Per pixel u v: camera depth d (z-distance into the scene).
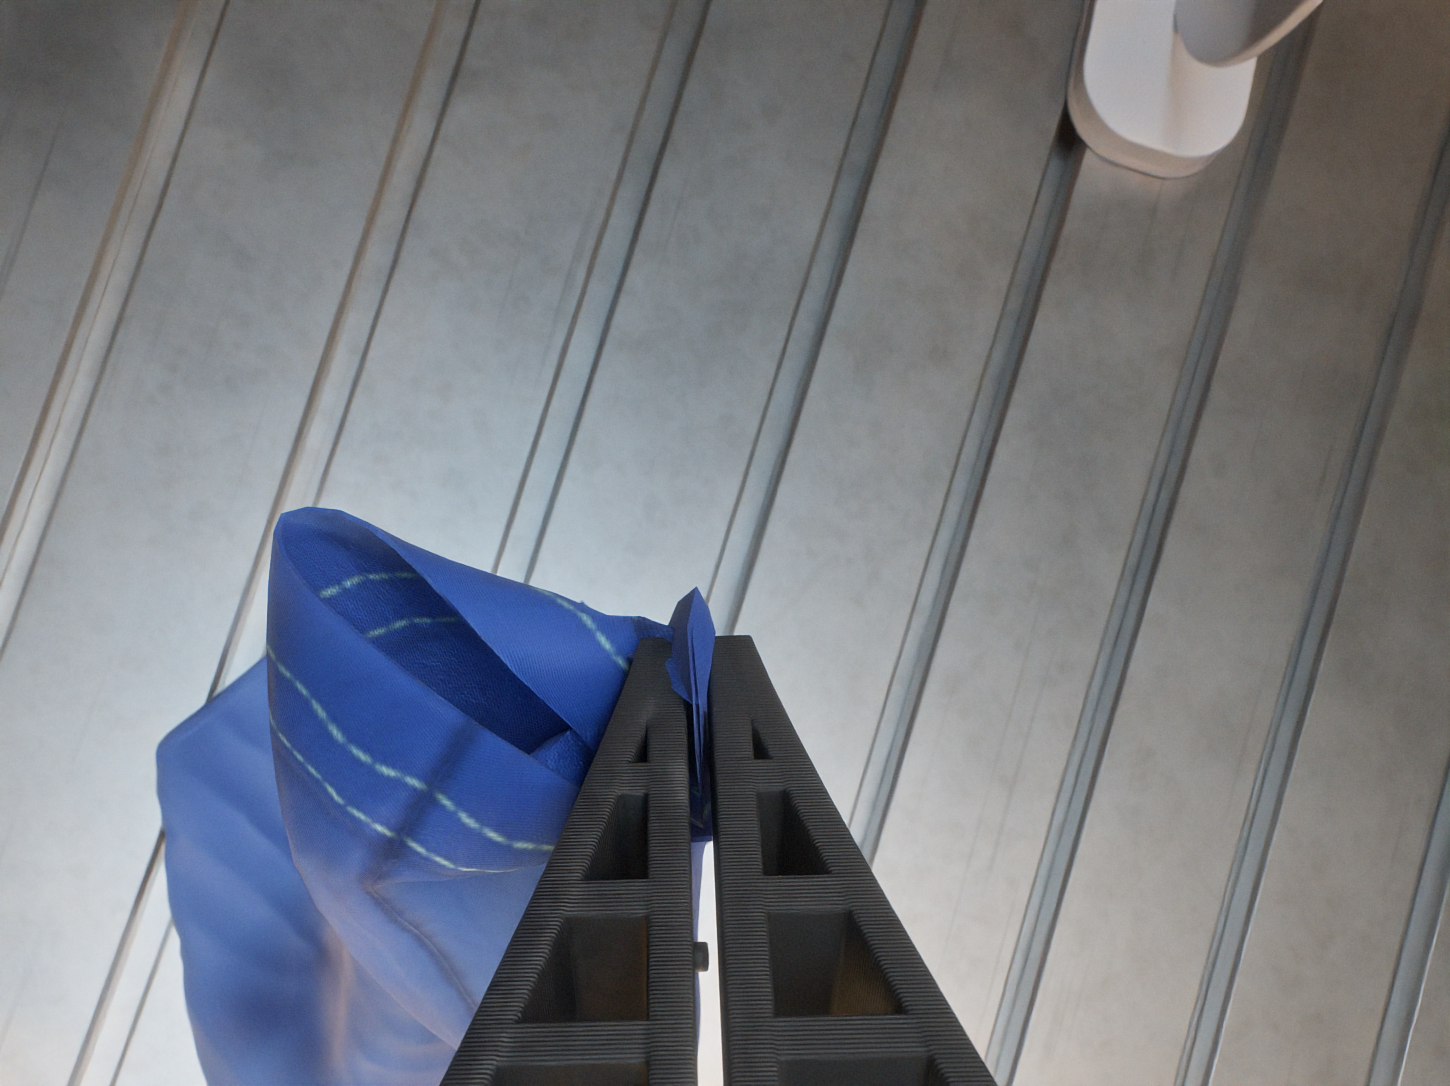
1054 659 0.440
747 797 0.114
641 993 0.113
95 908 0.379
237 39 0.400
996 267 0.443
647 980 0.101
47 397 0.385
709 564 0.419
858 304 0.433
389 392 0.403
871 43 0.439
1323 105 0.469
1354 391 0.466
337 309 0.401
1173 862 0.444
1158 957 0.441
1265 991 0.448
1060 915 0.435
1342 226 0.468
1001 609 0.437
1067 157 0.463
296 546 0.138
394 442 0.402
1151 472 0.450
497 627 0.131
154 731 0.385
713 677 0.125
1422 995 0.458
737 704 0.122
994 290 0.442
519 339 0.411
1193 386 0.464
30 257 0.386
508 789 0.133
